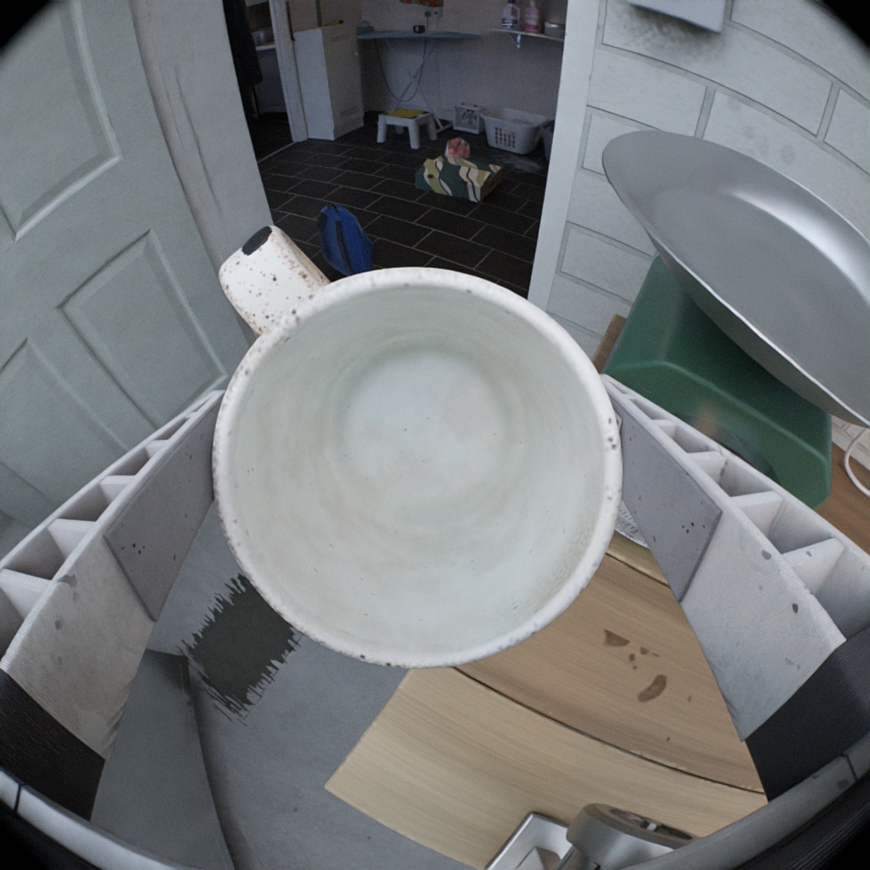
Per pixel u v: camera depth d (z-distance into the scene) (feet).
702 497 0.188
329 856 2.490
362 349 0.491
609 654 1.024
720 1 0.470
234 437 0.287
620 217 1.345
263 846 2.478
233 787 2.808
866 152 0.542
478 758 0.896
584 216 1.429
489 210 7.160
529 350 0.332
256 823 2.619
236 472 0.297
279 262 0.284
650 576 1.140
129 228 2.408
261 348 0.269
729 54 0.638
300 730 3.189
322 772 2.981
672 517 0.216
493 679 1.008
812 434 0.607
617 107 1.015
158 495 0.216
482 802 0.827
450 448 0.551
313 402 0.462
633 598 1.101
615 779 0.831
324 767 3.009
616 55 0.861
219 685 3.359
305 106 8.806
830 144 0.629
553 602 0.293
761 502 0.173
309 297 0.265
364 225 6.948
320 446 0.515
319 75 7.793
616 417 0.288
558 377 0.316
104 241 2.282
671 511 0.218
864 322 0.595
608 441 0.276
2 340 1.864
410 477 0.558
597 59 0.906
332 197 7.584
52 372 2.421
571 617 1.086
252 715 3.231
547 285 1.791
